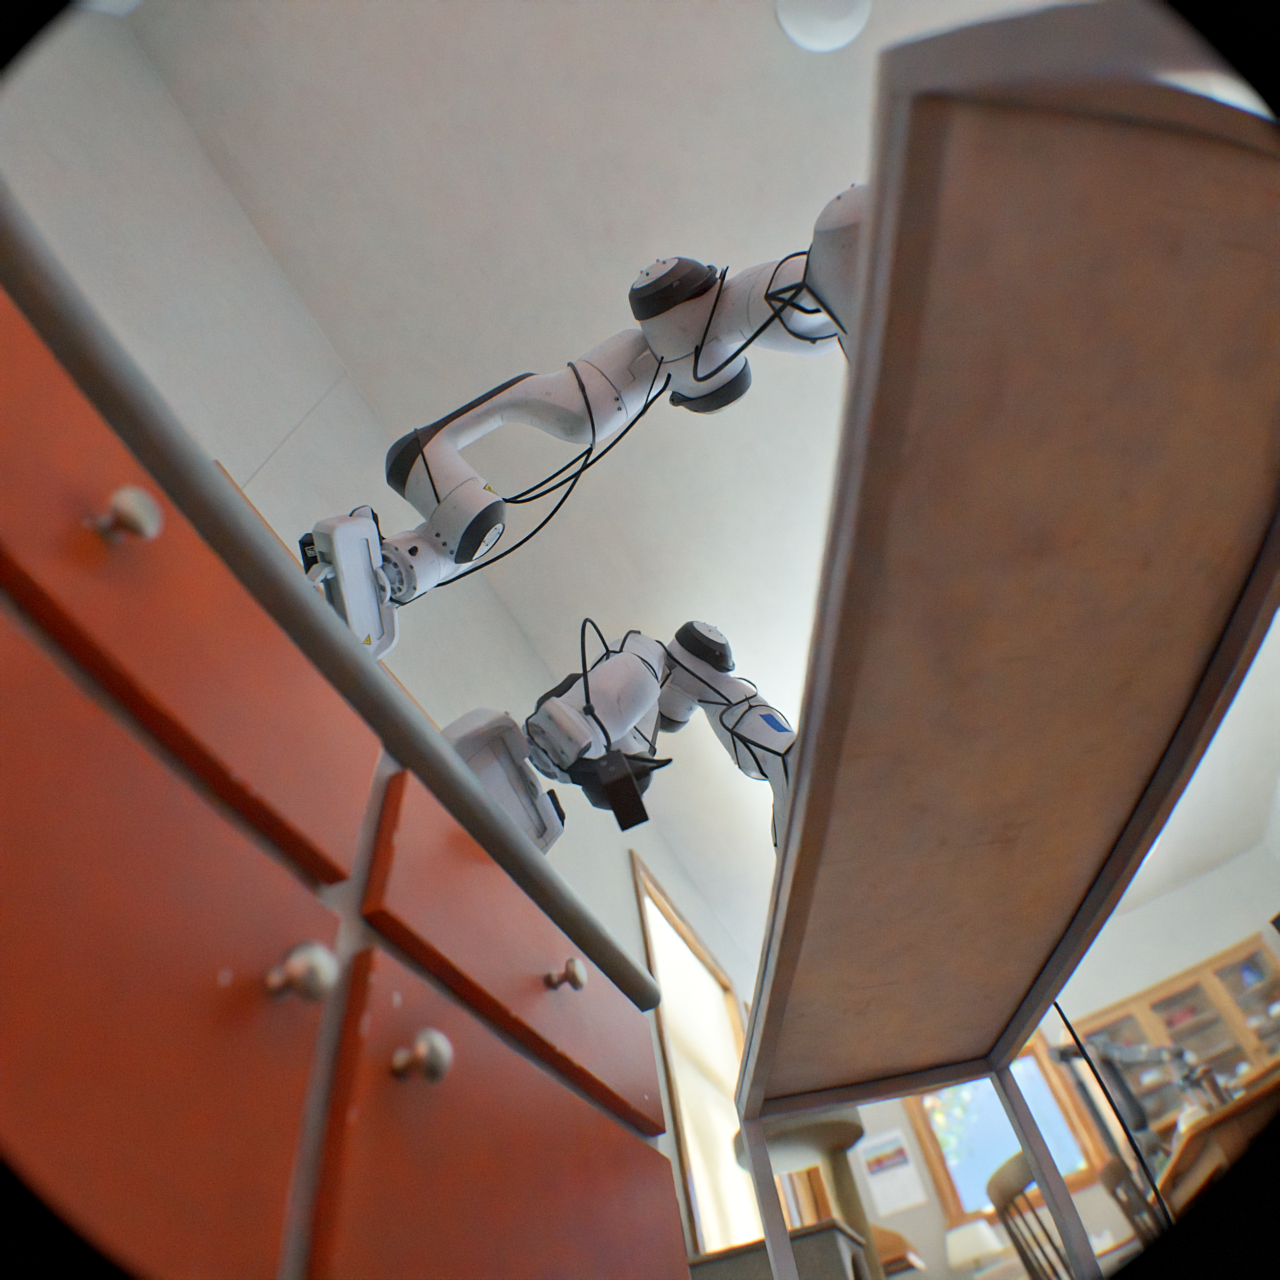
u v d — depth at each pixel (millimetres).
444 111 1726
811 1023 769
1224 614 512
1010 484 430
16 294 352
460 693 1822
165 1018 260
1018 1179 1587
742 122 1815
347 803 444
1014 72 221
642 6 1643
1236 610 508
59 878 245
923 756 552
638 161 1844
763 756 1103
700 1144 2048
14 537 288
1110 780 602
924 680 509
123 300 1142
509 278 1969
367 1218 299
